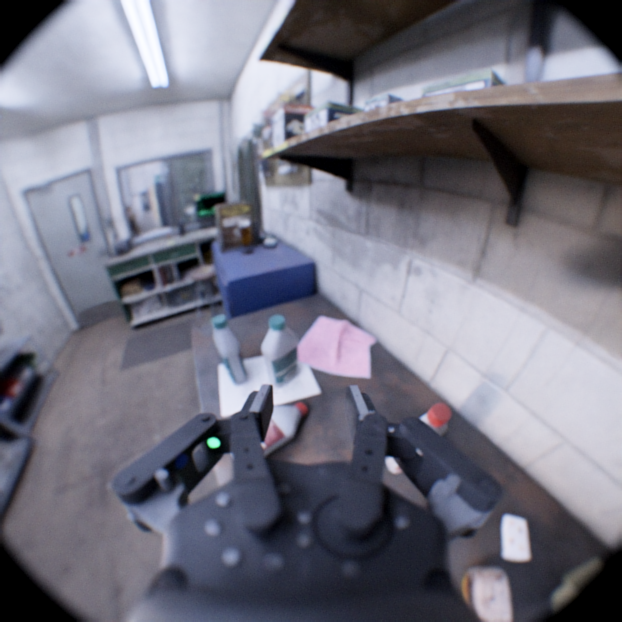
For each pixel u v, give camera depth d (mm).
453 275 476
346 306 966
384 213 620
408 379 644
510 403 369
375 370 687
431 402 559
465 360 490
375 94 451
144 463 52
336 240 895
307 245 1144
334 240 913
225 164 2350
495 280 374
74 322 2069
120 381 1515
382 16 228
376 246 697
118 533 550
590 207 163
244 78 1300
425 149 335
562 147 108
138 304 2165
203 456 84
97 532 510
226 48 907
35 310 1391
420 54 281
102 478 777
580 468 194
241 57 1063
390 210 595
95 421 1113
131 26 460
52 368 1318
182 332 2191
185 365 1783
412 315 635
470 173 344
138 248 2096
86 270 1950
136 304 2150
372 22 251
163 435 1172
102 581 338
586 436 195
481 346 437
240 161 1749
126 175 4213
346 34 305
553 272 252
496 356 401
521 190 255
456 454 63
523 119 97
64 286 1820
